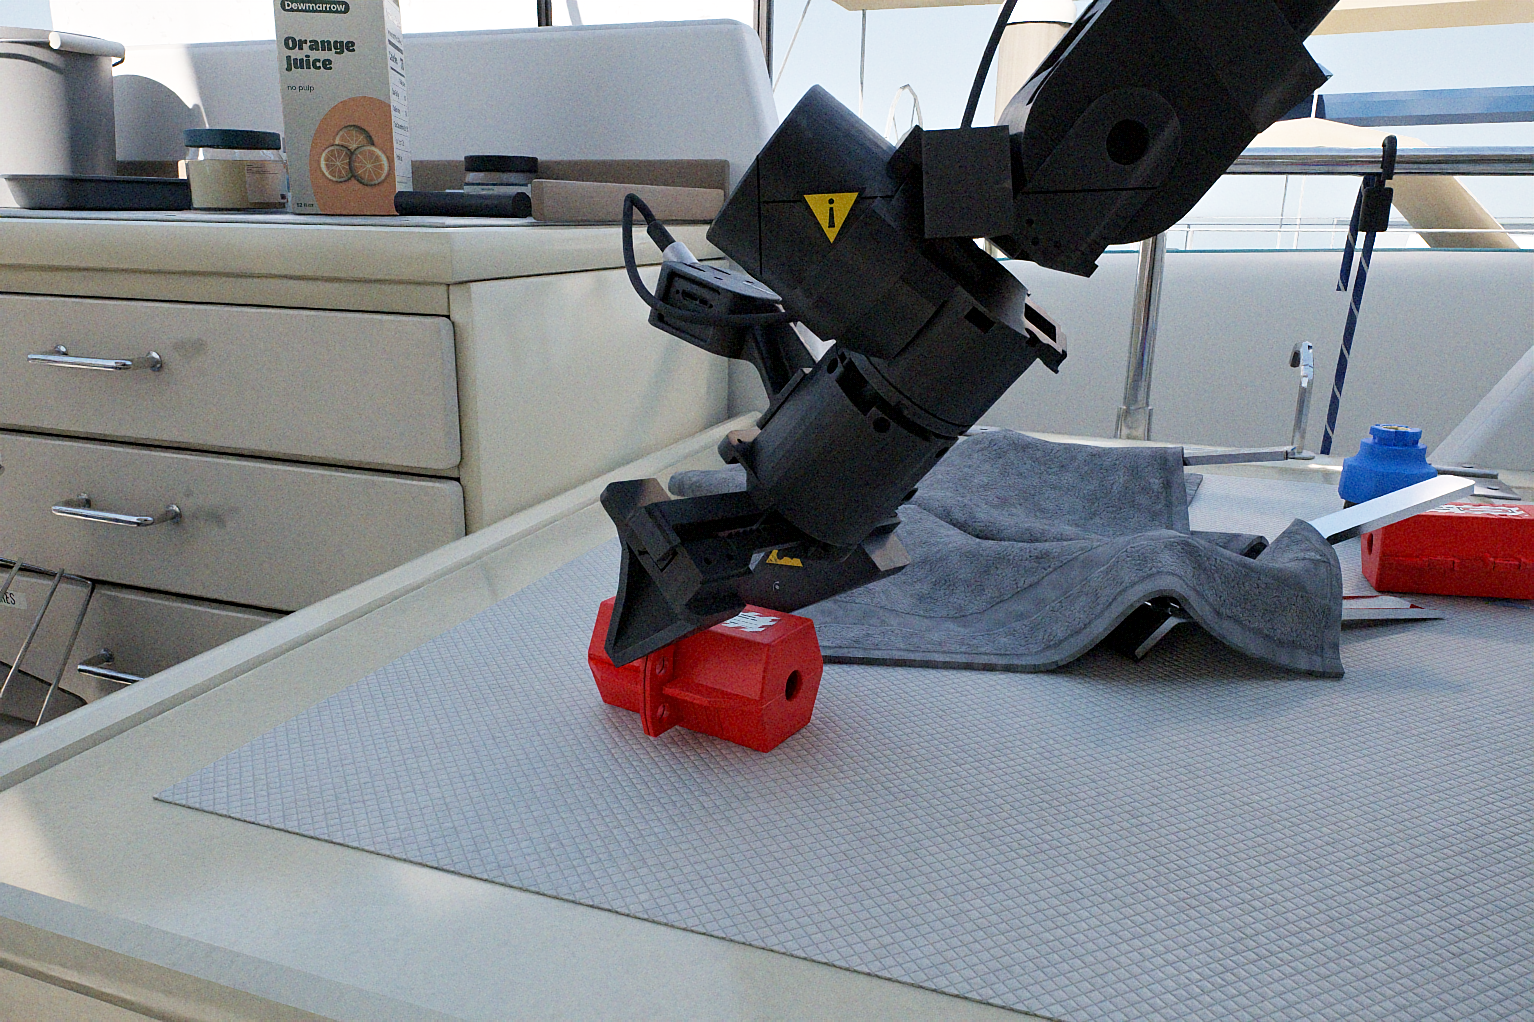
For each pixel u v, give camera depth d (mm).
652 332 1031
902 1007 308
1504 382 1017
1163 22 332
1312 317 1446
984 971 322
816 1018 304
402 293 779
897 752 451
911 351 368
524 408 838
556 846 382
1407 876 371
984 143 347
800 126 347
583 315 907
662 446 1079
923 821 401
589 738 459
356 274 766
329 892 356
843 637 561
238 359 822
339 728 465
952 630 572
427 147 1296
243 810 401
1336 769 443
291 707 486
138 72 1412
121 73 1421
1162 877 369
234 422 839
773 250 360
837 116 355
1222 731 474
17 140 1255
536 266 833
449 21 2006
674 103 1181
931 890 360
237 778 423
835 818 402
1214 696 508
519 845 382
